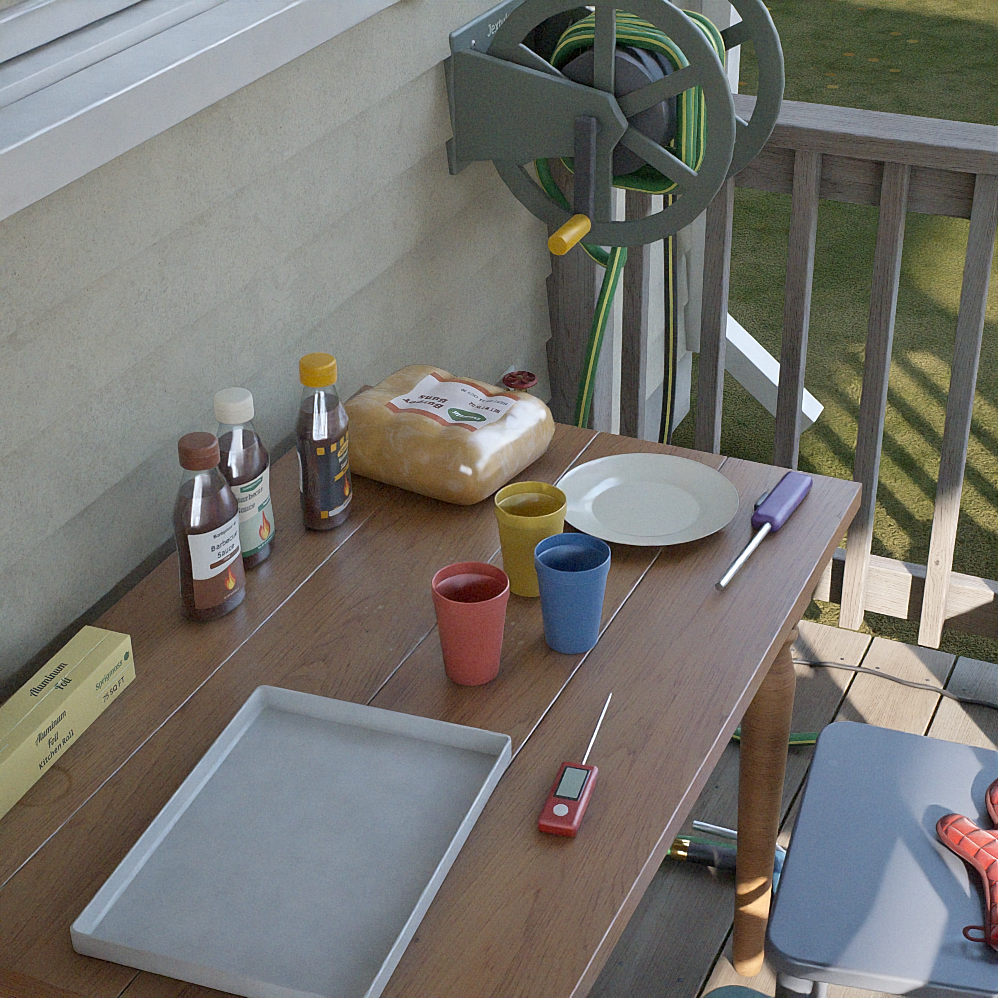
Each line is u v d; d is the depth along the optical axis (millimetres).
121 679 1822
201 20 1973
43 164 1682
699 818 2773
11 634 1852
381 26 2322
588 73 2479
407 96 2428
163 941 1522
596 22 2429
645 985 2478
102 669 1784
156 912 1552
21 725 1698
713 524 2062
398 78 2376
